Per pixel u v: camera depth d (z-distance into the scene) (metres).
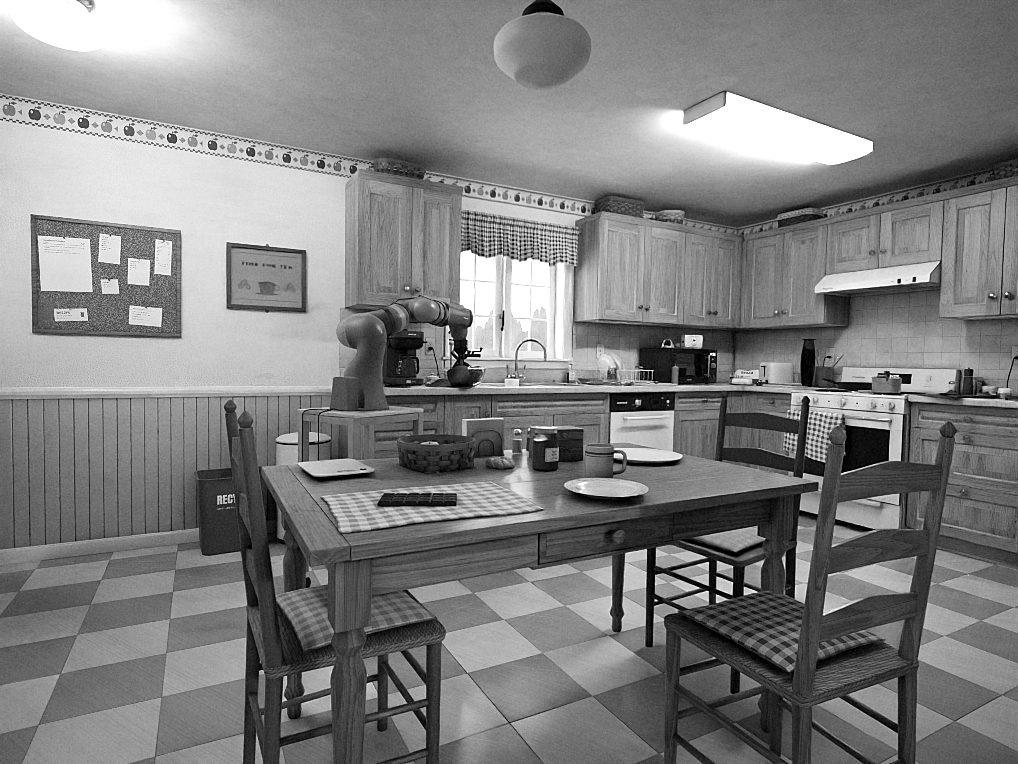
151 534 3.222
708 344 5.243
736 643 1.300
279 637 1.175
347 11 2.121
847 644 1.263
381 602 1.410
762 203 4.542
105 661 2.016
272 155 3.441
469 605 2.529
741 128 2.938
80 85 2.745
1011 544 3.087
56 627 2.259
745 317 4.917
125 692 1.833
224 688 1.865
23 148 2.892
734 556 1.890
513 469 1.749
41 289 2.942
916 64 2.420
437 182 3.579
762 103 2.806
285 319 3.516
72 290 3.002
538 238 4.242
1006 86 2.595
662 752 1.596
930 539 1.202
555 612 2.474
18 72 2.628
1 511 2.912
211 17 2.174
